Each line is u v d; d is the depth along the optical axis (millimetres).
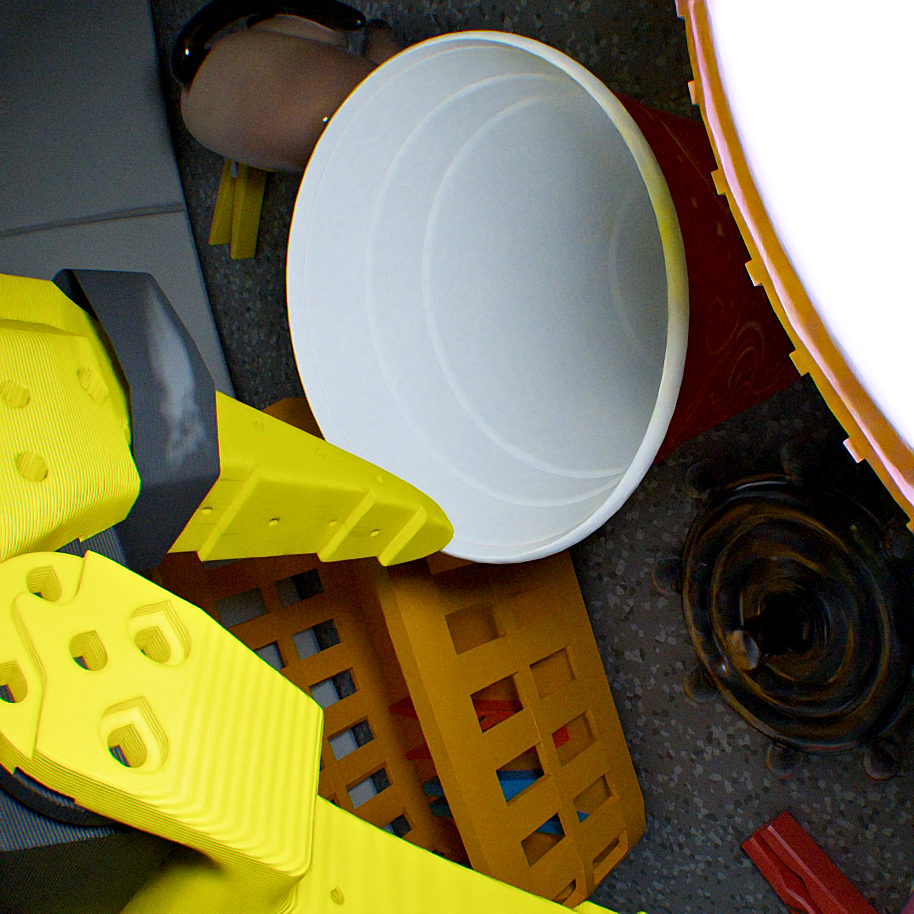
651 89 230
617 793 278
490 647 246
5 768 53
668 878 296
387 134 151
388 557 141
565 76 130
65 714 55
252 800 65
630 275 219
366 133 149
